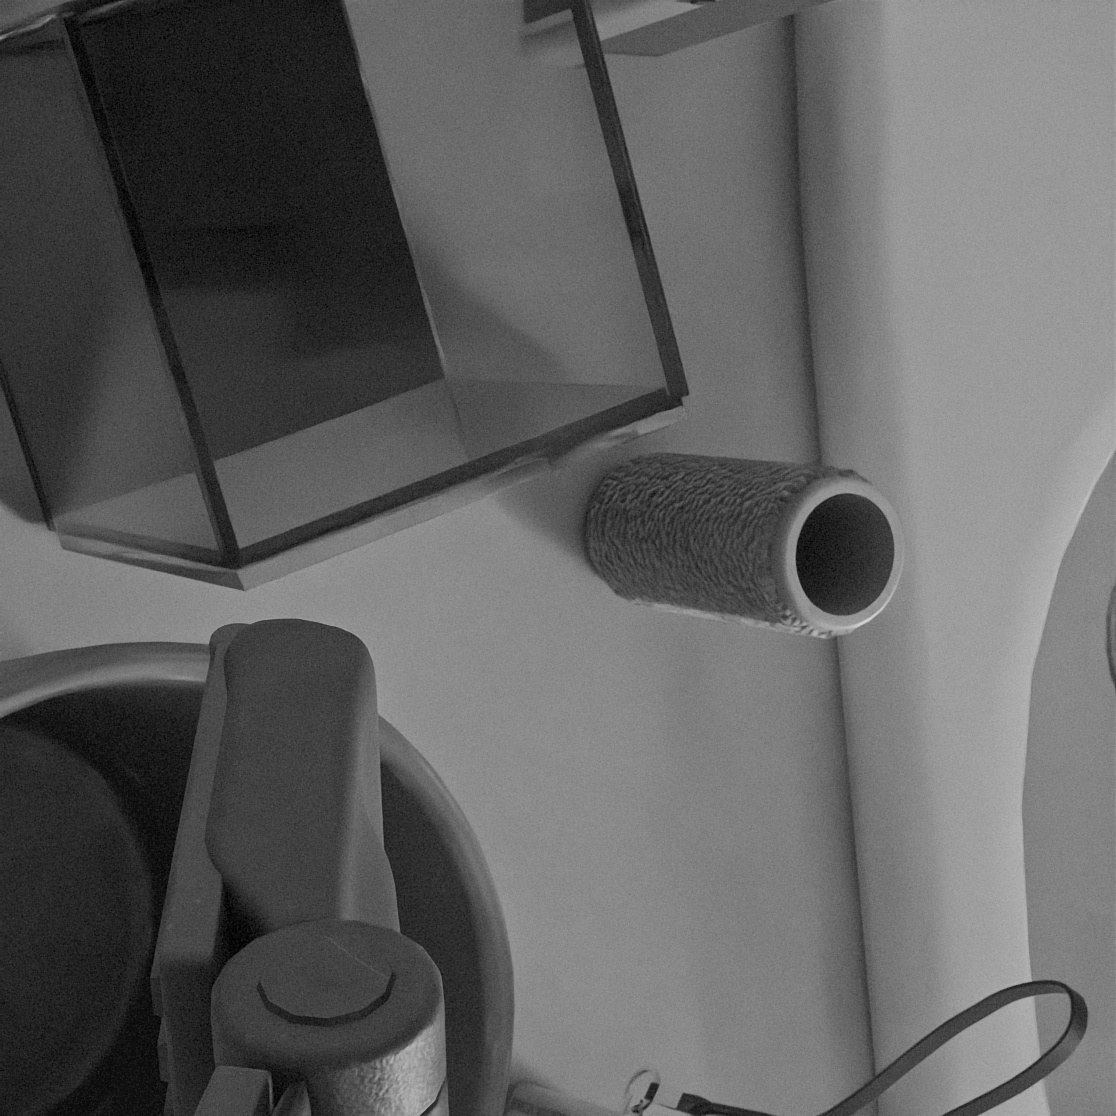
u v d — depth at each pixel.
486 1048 0.332
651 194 0.446
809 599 0.414
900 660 0.462
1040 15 0.465
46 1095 0.393
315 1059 0.151
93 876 0.394
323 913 0.165
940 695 0.466
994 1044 0.481
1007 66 0.462
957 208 0.459
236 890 0.167
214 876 0.168
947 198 0.458
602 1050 0.456
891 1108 0.480
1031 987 0.385
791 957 0.476
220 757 0.181
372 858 0.182
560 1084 0.452
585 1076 0.454
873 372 0.453
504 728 0.439
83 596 0.398
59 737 0.389
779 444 0.465
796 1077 0.479
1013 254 0.467
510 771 0.441
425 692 0.431
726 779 0.465
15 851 0.387
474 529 0.433
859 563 0.410
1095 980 0.666
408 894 0.339
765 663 0.467
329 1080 0.151
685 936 0.463
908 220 0.453
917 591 0.462
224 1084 0.150
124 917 0.397
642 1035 0.460
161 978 0.161
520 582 0.439
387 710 0.427
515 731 0.441
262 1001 0.155
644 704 0.454
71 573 0.396
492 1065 0.332
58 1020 0.393
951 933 0.473
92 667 0.299
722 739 0.464
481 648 0.436
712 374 0.456
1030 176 0.467
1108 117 0.476
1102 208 0.477
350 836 0.176
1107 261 0.479
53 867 0.390
